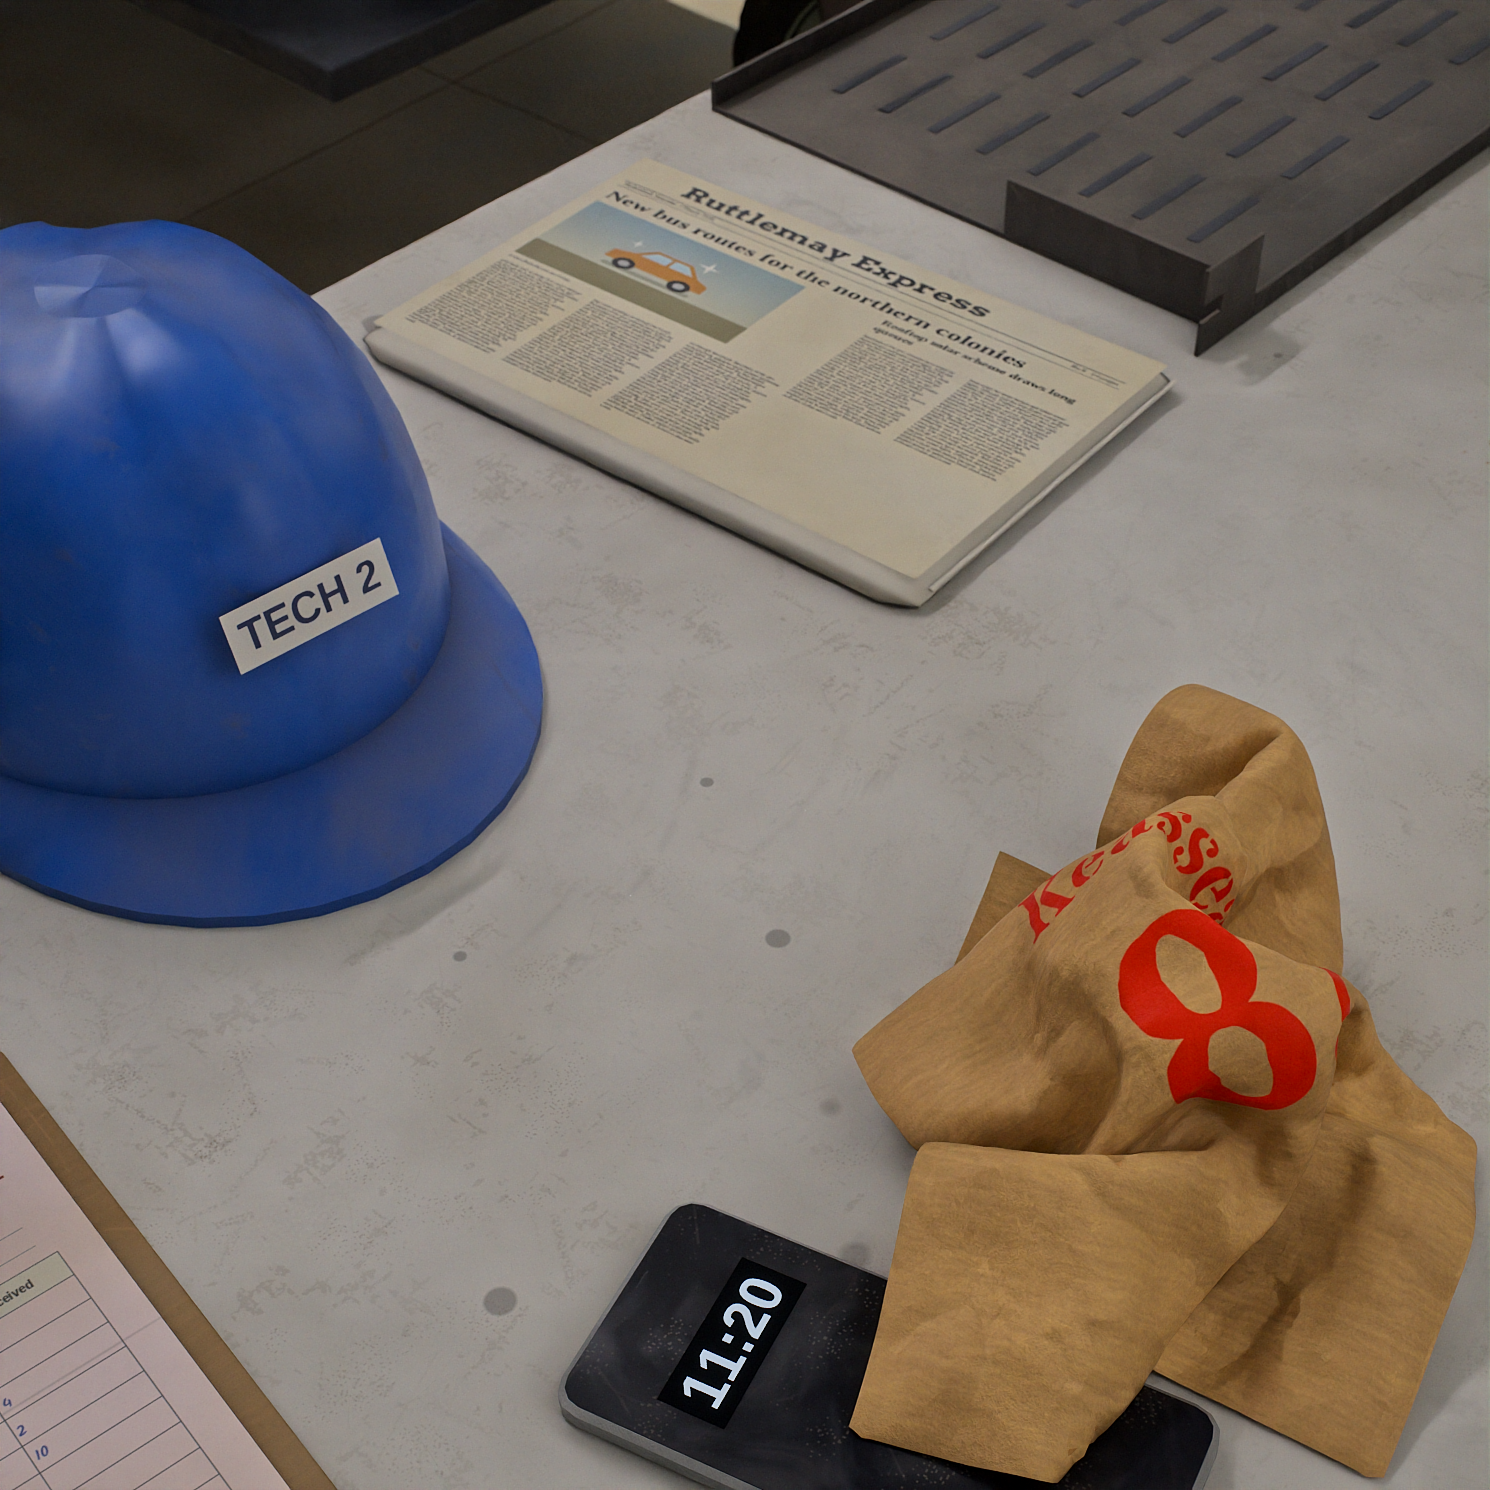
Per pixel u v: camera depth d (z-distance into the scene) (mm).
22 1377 645
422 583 815
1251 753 716
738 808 809
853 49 1208
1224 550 910
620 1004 746
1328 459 952
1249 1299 659
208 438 742
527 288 1029
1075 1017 652
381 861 782
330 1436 636
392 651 802
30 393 749
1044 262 1063
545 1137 708
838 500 916
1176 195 1098
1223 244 1066
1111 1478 613
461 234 1086
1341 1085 697
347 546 775
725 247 1052
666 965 757
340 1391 646
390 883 780
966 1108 667
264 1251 679
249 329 778
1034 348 991
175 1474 623
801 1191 692
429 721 815
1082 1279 622
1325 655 864
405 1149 705
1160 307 1034
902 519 906
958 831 800
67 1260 672
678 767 825
